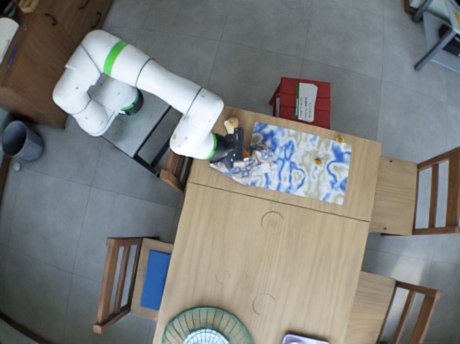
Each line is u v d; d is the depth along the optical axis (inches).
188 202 57.60
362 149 59.06
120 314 59.77
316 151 58.93
